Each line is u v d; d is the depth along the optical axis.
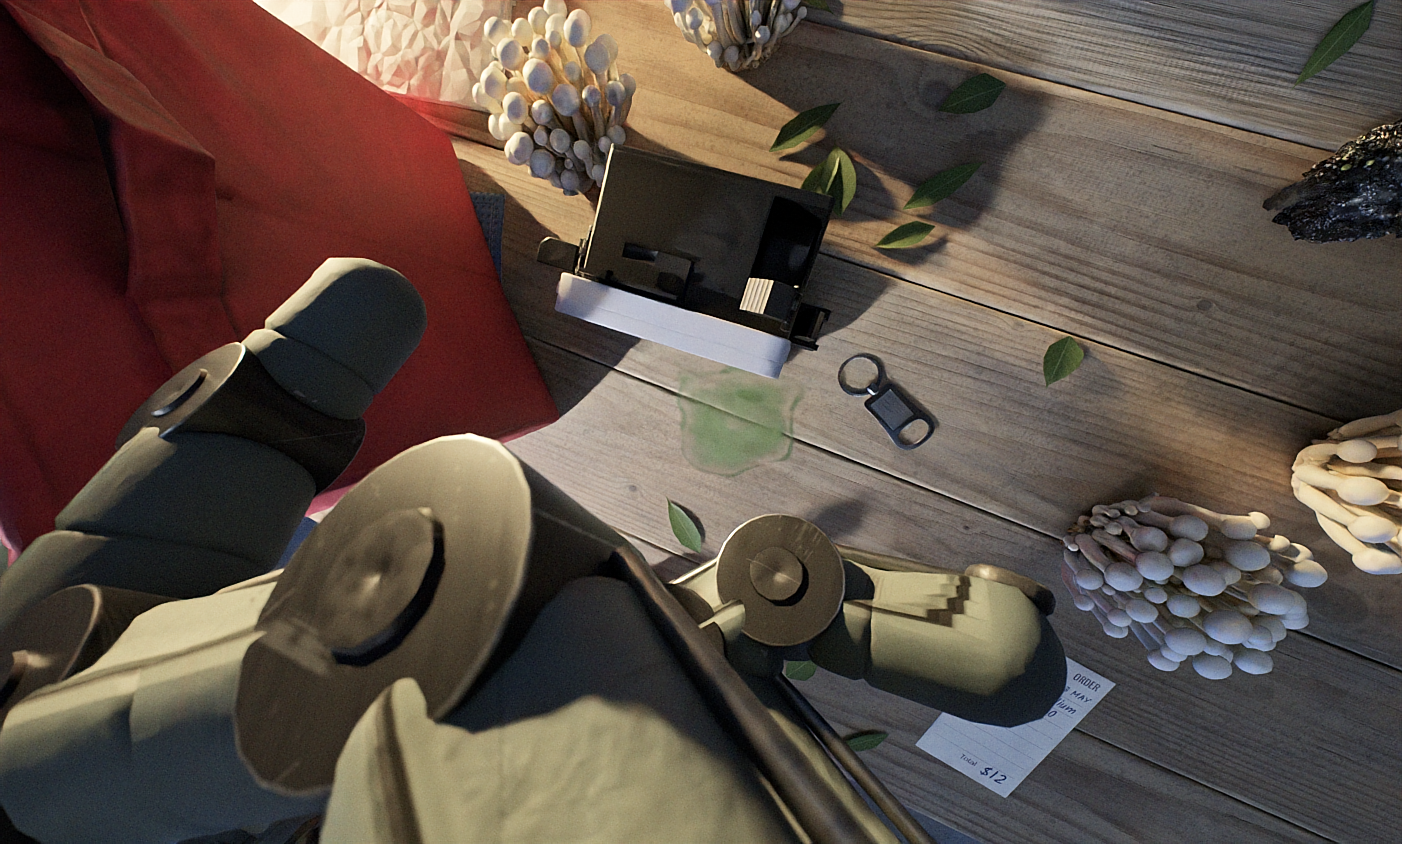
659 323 0.231
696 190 0.225
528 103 0.282
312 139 0.229
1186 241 0.274
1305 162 0.256
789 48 0.300
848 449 0.339
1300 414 0.277
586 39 0.255
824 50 0.296
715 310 0.234
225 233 0.173
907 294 0.312
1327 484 0.247
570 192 0.318
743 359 0.225
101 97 0.134
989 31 0.276
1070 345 0.295
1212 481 0.294
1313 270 0.264
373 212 0.252
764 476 0.357
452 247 0.314
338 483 0.186
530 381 0.349
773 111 0.309
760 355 0.223
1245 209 0.265
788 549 0.053
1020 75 0.277
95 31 0.156
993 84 0.278
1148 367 0.290
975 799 0.369
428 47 0.340
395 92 0.352
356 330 0.057
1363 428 0.254
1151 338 0.286
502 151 0.355
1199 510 0.256
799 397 0.339
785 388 0.341
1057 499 0.315
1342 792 0.311
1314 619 0.295
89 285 0.132
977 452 0.321
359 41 0.350
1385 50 0.241
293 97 0.226
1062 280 0.291
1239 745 0.319
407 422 0.223
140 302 0.140
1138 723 0.331
